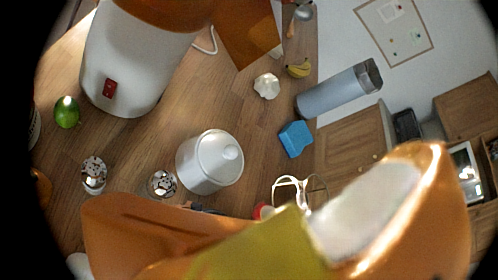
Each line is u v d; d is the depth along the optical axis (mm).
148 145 295
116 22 142
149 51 179
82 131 218
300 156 563
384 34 1382
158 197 215
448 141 1430
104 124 248
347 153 1913
